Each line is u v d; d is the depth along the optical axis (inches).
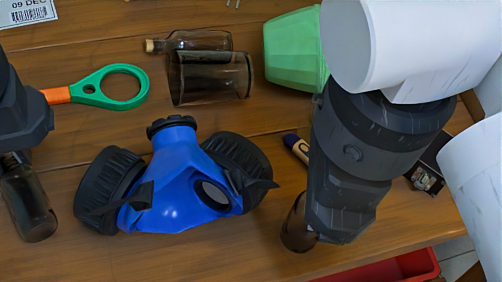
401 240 26.61
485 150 12.35
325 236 19.90
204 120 28.14
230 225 25.42
